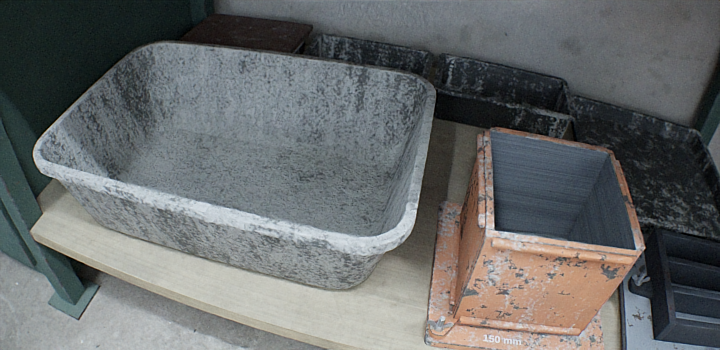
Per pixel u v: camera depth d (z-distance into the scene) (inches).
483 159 19.29
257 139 29.05
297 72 26.81
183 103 29.24
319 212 24.95
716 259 21.38
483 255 16.75
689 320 17.38
